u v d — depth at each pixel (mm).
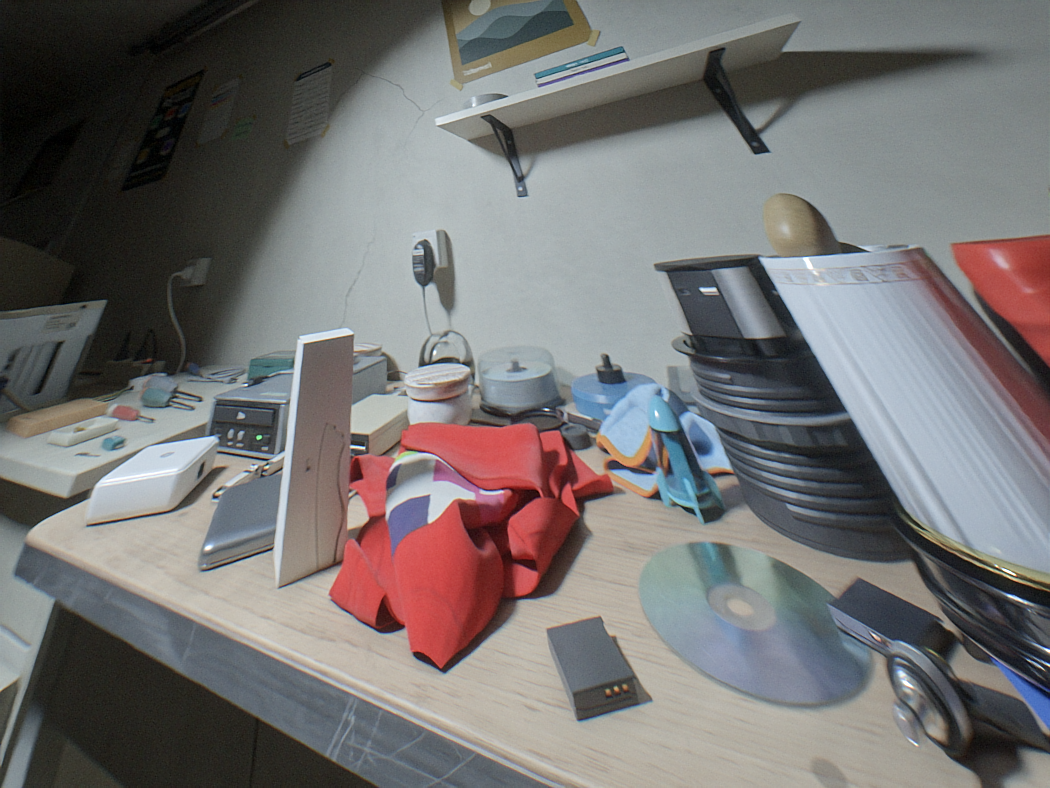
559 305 636
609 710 168
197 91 1844
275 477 371
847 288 222
